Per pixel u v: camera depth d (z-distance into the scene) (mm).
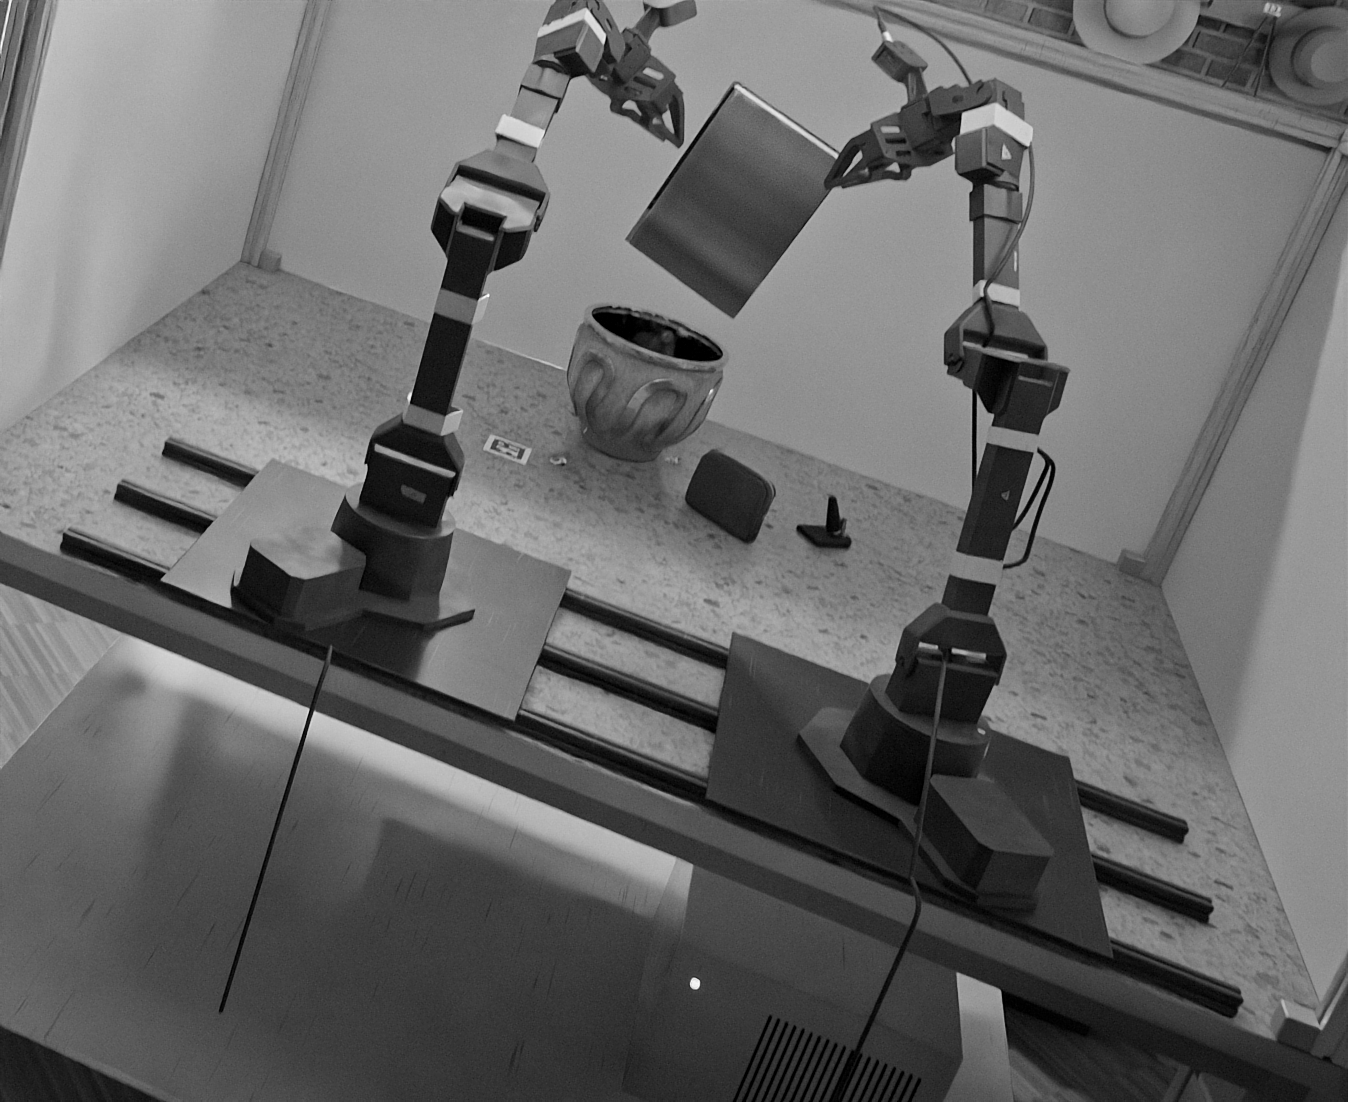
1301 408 2320
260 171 2886
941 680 1775
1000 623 2366
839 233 2688
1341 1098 1896
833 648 2168
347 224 2914
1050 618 2424
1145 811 1942
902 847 1736
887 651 2199
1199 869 1897
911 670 1805
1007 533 1800
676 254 2195
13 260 1987
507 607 1993
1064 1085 2890
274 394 2463
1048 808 1881
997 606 2416
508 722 1774
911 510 2671
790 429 2779
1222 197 2521
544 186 1838
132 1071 2101
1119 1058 2993
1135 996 1670
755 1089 2221
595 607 2071
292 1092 2134
